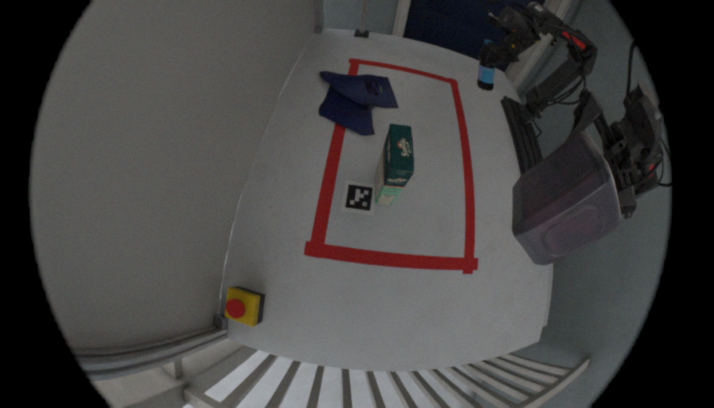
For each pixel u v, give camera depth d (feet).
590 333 0.938
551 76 1.213
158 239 0.701
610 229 0.226
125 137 0.444
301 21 1.886
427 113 1.946
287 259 1.431
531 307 1.281
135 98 0.441
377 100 1.930
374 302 1.349
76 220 0.211
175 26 0.477
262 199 1.577
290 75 2.079
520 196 0.530
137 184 0.554
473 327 1.262
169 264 0.772
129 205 0.511
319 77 2.069
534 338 1.147
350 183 1.650
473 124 1.947
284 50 1.747
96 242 0.309
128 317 0.396
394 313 1.322
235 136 1.346
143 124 0.530
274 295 1.333
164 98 0.612
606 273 1.132
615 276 0.895
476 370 2.089
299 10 1.716
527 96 1.602
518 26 0.819
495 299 1.339
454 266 1.446
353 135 1.806
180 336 0.727
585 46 0.567
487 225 1.567
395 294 1.372
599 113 0.319
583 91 0.384
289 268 1.409
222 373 1.458
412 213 1.585
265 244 1.459
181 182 0.864
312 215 1.552
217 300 1.241
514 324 1.237
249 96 1.398
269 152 1.723
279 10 1.332
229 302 1.061
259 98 1.565
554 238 0.387
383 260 1.456
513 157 1.840
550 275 1.392
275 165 1.682
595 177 0.242
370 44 2.362
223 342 1.987
